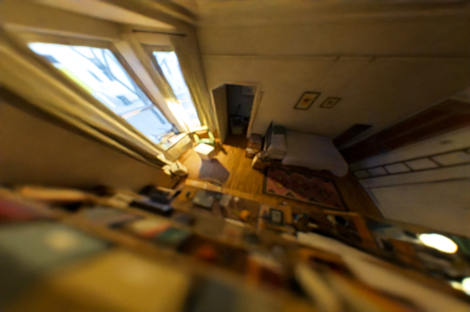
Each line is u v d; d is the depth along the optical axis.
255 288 0.259
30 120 0.624
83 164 0.885
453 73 1.364
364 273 0.559
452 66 1.316
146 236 0.409
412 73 1.445
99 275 0.210
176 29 1.335
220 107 2.313
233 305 0.204
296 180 2.369
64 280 0.184
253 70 1.836
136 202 0.801
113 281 0.205
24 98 0.566
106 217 0.478
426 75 1.432
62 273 0.195
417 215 1.522
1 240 0.226
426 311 0.362
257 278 0.382
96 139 0.925
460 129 1.393
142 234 0.408
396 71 1.462
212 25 1.459
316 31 1.310
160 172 1.755
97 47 1.198
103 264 0.237
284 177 2.424
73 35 0.985
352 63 1.489
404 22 1.127
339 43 1.354
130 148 1.235
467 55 1.221
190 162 2.747
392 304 0.347
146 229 0.451
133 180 1.347
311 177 2.439
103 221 0.421
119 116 1.336
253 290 0.253
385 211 1.846
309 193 2.137
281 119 2.650
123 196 0.938
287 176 2.450
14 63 0.720
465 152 1.258
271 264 0.421
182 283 0.236
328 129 2.600
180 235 0.461
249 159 2.866
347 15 1.145
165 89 1.819
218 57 1.771
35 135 0.652
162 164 1.778
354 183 2.341
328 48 1.413
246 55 1.674
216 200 1.396
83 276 0.198
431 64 1.339
